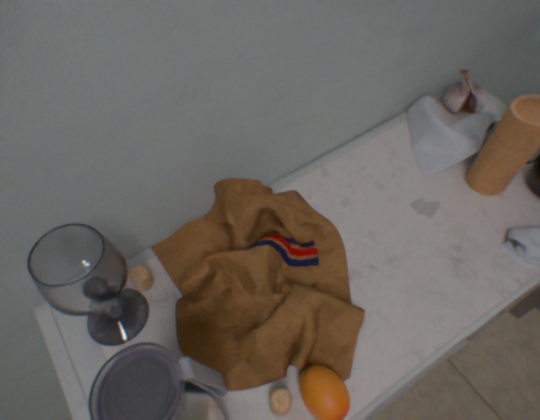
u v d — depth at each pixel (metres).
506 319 1.144
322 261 0.526
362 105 0.609
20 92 0.325
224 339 0.478
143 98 0.388
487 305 0.506
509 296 0.515
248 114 0.482
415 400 1.032
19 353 0.559
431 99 0.649
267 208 0.511
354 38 0.497
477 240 0.554
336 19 0.459
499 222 0.570
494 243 0.552
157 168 0.460
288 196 0.541
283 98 0.498
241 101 0.461
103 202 0.451
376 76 0.578
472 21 0.621
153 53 0.363
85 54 0.332
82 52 0.329
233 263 0.474
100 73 0.349
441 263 0.536
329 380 0.417
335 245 0.532
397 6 0.502
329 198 0.590
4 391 0.603
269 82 0.466
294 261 0.533
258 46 0.422
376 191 0.597
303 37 0.449
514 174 0.559
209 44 0.388
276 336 0.454
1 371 0.565
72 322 0.494
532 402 1.038
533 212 0.579
